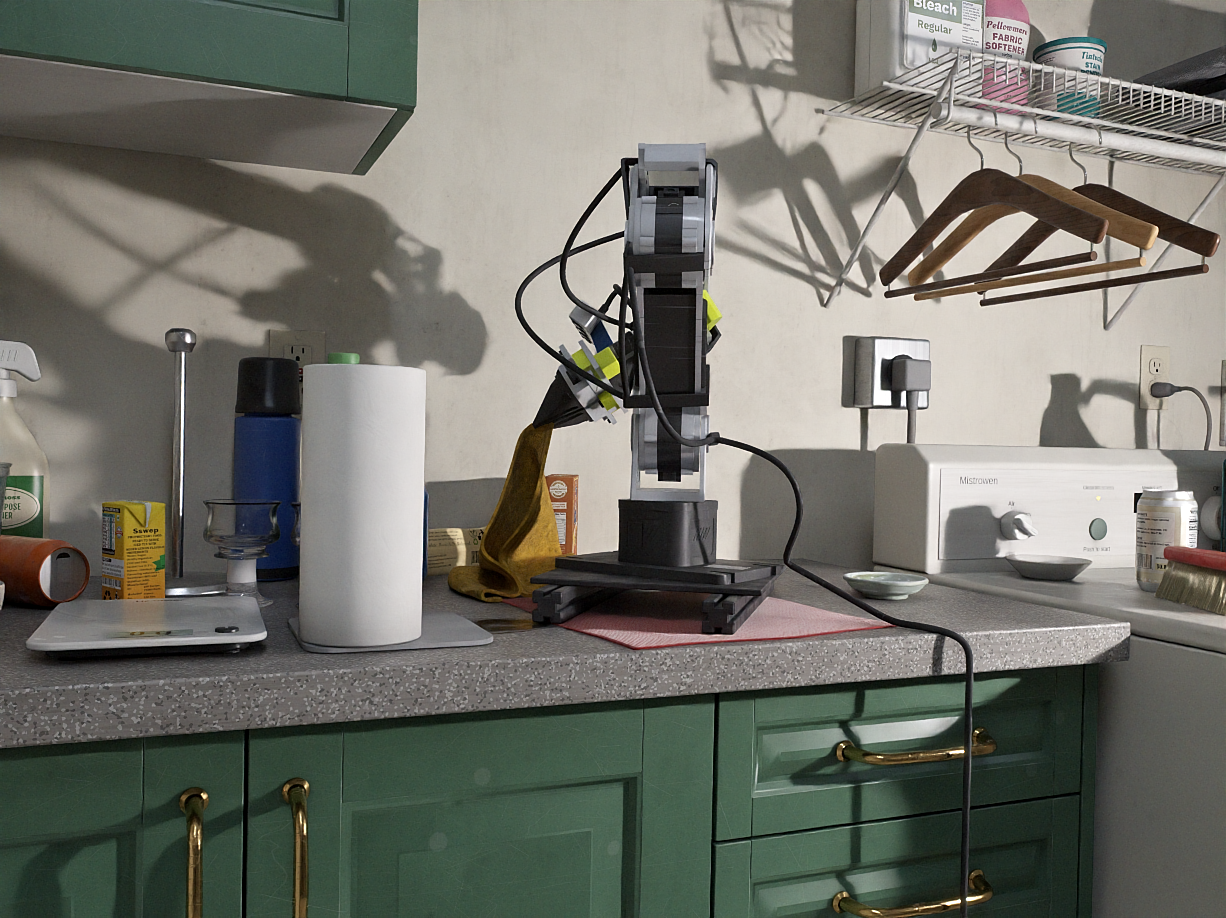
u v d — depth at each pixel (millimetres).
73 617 904
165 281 1329
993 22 1676
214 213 1349
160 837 800
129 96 1094
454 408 1471
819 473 1696
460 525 1477
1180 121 1717
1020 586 1349
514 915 908
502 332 1494
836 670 976
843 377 1709
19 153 1266
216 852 815
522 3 1495
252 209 1366
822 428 1696
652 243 977
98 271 1301
